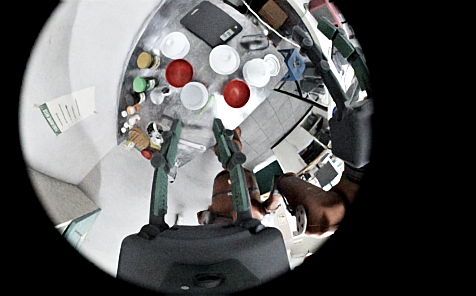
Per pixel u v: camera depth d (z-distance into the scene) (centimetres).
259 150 151.7
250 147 150.5
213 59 23.5
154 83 33.8
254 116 121.0
